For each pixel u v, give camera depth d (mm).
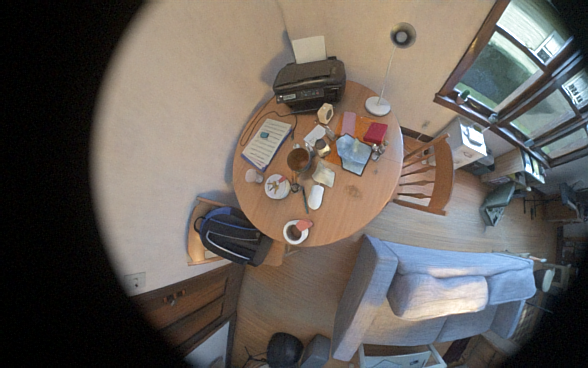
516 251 821
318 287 933
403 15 459
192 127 395
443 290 379
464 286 377
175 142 322
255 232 561
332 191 583
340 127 705
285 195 563
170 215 307
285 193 552
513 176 887
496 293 313
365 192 580
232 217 517
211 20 236
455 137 948
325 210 552
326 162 635
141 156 169
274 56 741
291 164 578
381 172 614
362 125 709
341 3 478
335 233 515
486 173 1213
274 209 549
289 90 593
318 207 557
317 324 748
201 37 246
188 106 342
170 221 302
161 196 266
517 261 415
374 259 562
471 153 872
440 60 620
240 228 505
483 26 284
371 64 867
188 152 401
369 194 577
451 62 592
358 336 360
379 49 728
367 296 468
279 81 577
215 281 545
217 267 595
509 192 798
